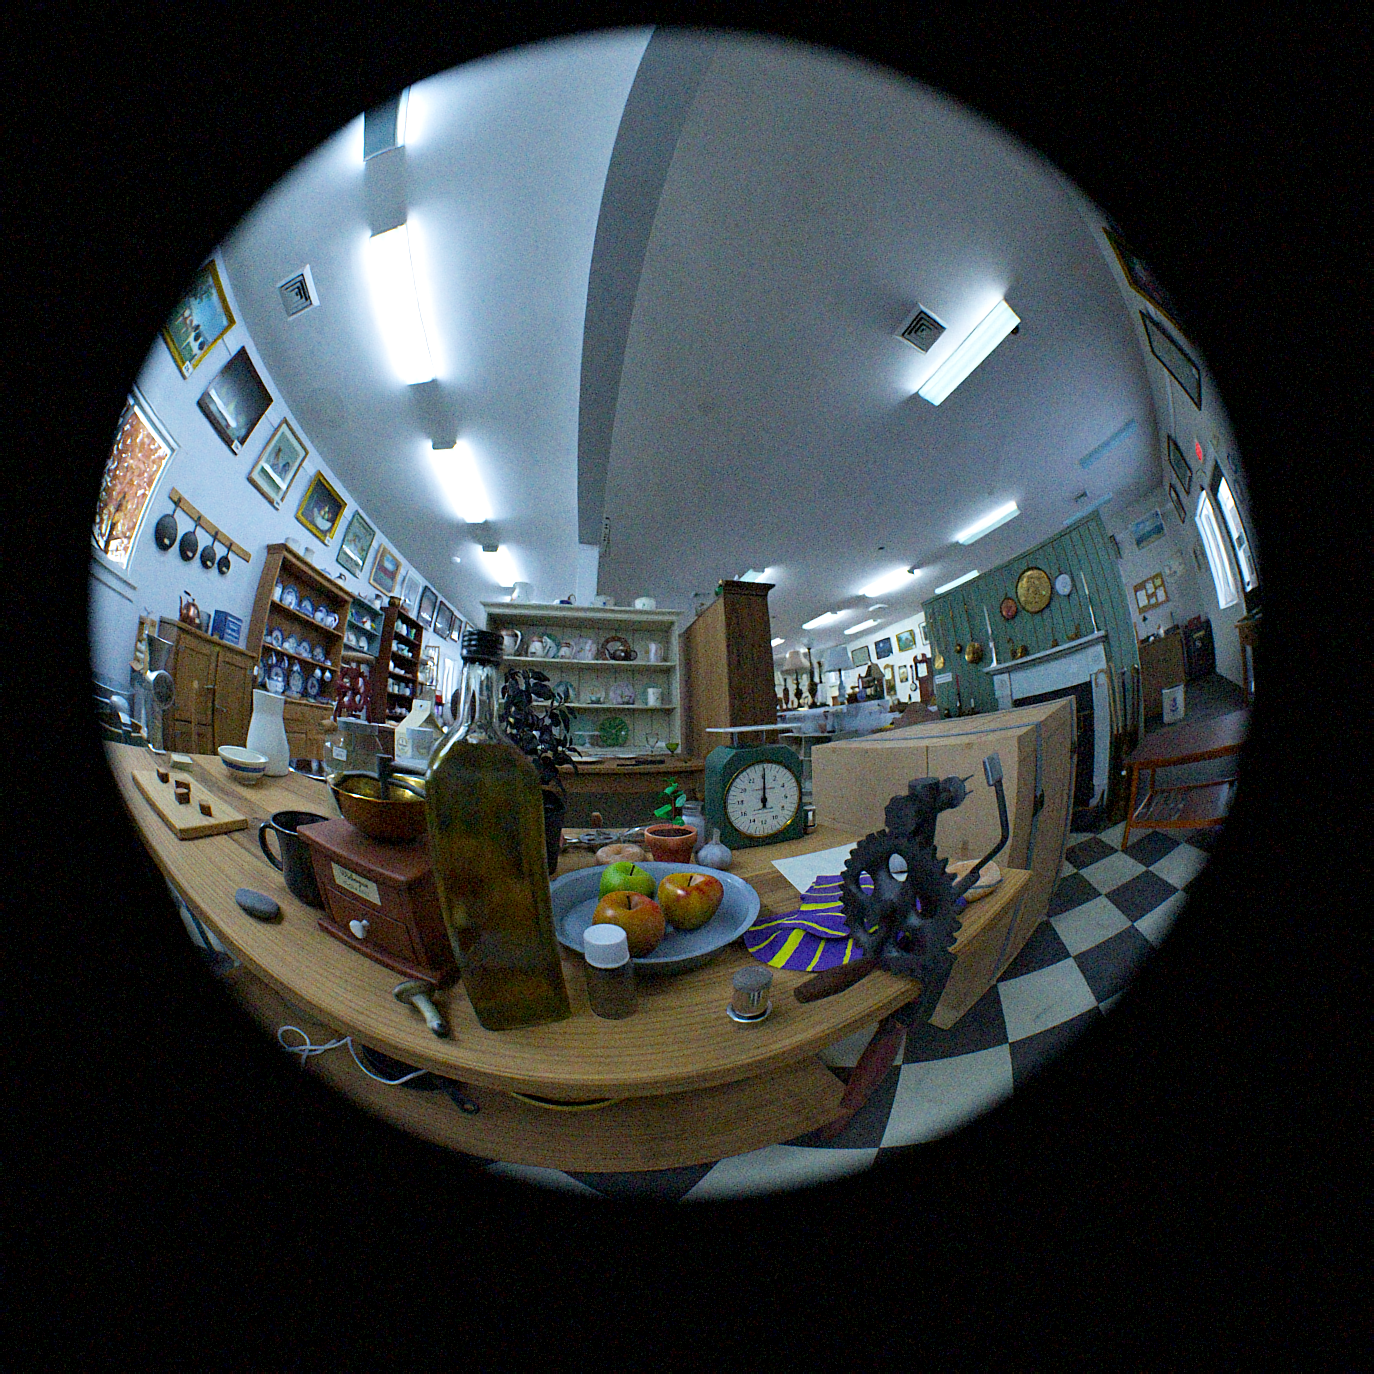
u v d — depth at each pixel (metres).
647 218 0.782
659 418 2.590
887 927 0.142
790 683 14.726
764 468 3.202
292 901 0.102
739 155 0.572
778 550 4.887
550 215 0.814
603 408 1.913
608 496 3.612
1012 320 0.965
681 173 0.713
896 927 0.142
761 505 3.823
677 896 0.289
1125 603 0.813
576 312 1.454
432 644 5.215
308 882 0.129
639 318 1.690
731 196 0.847
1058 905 0.363
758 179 0.715
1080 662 1.147
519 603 2.469
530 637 2.589
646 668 2.807
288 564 1.632
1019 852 0.371
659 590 6.315
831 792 1.002
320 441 1.736
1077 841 0.624
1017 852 0.369
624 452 2.971
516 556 4.385
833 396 2.257
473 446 2.405
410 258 0.756
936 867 0.134
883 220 0.771
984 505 3.322
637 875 0.343
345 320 0.900
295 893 0.109
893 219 0.736
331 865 0.138
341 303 0.767
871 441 2.686
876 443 2.700
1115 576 0.896
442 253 0.825
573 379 1.948
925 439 2.514
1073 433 1.626
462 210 0.614
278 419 1.148
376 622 3.327
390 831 0.185
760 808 0.573
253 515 1.177
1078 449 1.774
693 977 0.196
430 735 0.365
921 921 0.126
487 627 2.454
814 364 1.987
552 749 0.441
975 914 0.165
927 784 0.179
